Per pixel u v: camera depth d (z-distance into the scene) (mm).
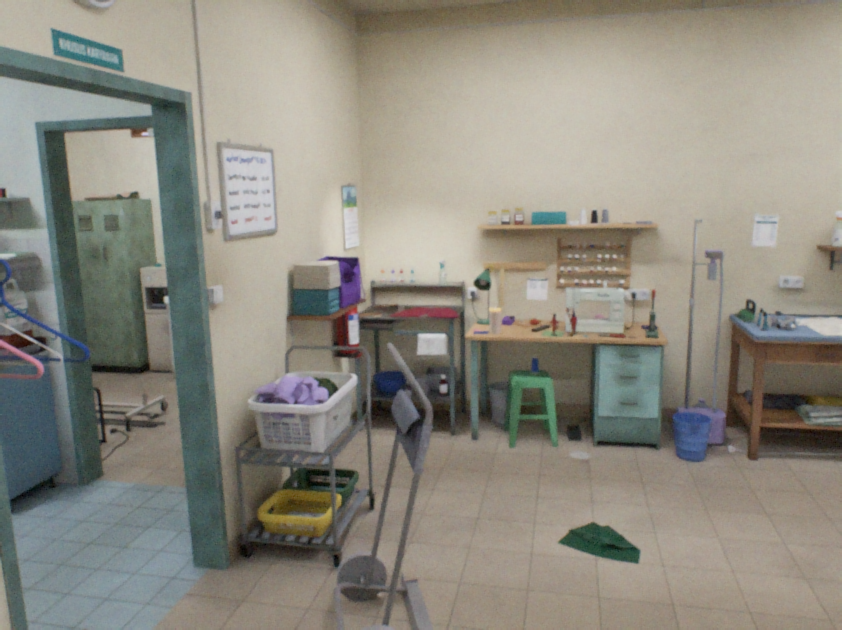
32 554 3267
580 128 4675
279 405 3015
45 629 2694
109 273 6381
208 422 2968
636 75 4537
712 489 3800
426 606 2795
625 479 3958
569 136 4701
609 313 4500
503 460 4277
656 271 4739
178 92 2662
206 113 2886
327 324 4399
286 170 3718
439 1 4561
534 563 3097
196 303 2874
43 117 3656
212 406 2962
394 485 3951
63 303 3837
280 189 3645
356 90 4915
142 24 2441
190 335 2908
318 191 4201
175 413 5342
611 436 4435
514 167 4820
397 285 5067
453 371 4631
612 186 4700
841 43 4244
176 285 2879
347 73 4710
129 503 3792
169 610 2805
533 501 3709
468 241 4988
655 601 2791
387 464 4257
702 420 4283
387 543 3303
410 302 5170
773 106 4393
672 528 3380
